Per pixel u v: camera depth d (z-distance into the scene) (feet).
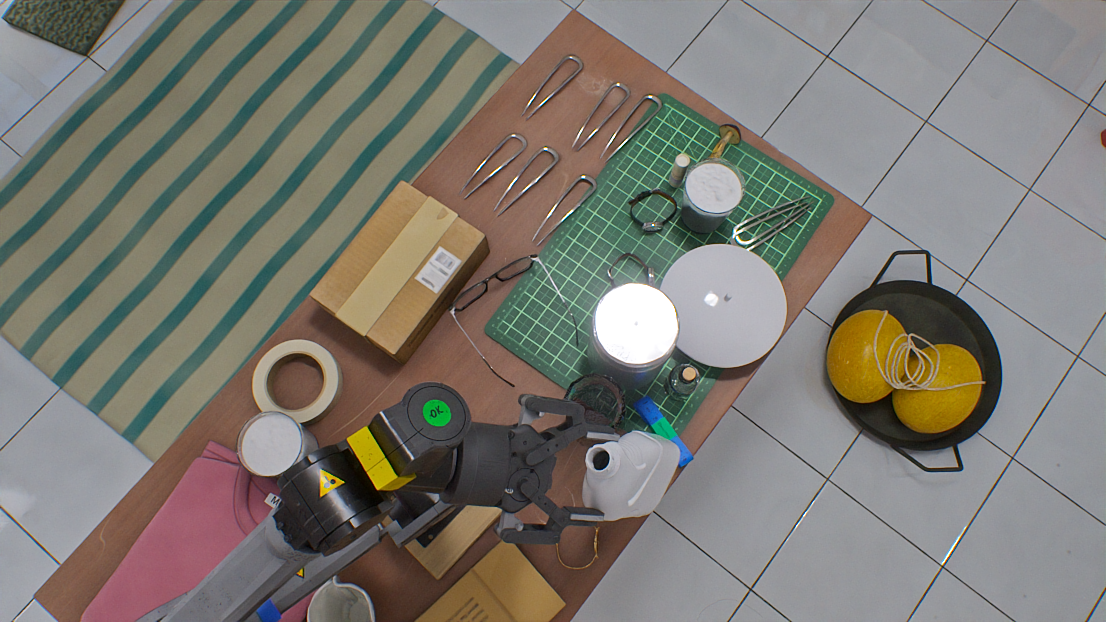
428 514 2.717
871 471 5.676
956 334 5.934
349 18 6.640
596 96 3.765
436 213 3.361
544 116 3.738
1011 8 6.681
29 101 6.455
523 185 3.645
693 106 3.751
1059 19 6.653
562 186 3.644
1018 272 6.068
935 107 6.437
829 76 6.512
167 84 6.479
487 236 3.580
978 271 6.070
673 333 2.903
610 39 3.846
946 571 5.497
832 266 3.542
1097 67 6.533
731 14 6.667
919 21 6.648
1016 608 5.434
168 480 3.297
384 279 3.283
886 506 5.612
